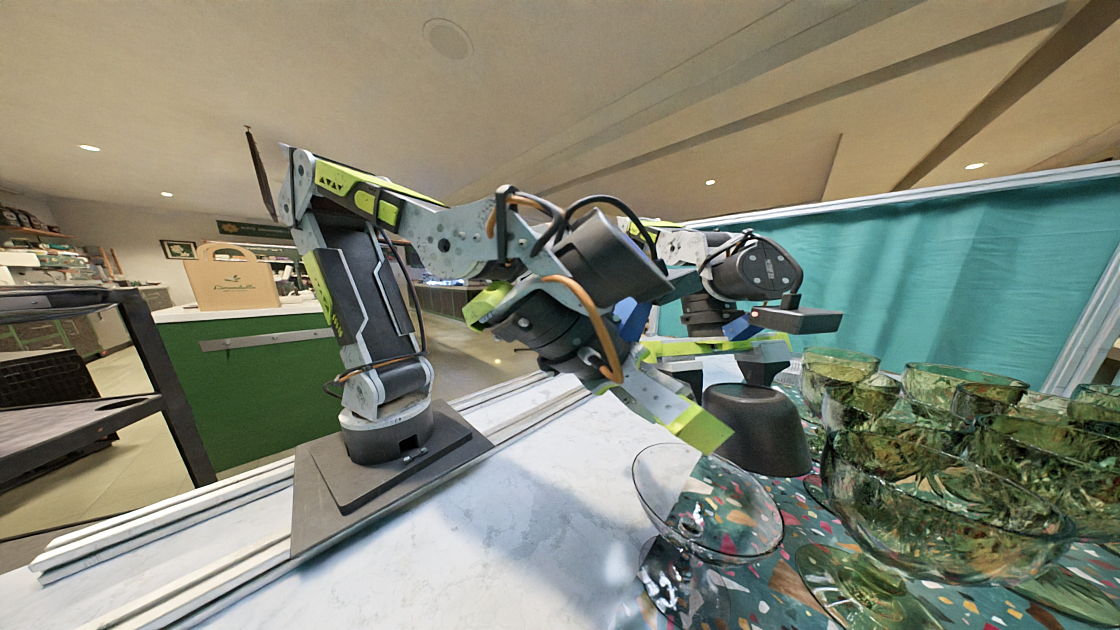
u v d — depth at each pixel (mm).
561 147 1808
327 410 1265
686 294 180
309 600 188
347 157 2088
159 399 648
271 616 179
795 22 936
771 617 179
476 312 157
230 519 251
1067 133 1440
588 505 269
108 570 207
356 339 248
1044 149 1616
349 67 1194
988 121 1372
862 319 686
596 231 113
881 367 683
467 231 141
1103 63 977
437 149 1950
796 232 740
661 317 1068
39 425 532
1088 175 441
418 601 188
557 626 175
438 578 203
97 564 211
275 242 4579
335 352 1248
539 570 209
